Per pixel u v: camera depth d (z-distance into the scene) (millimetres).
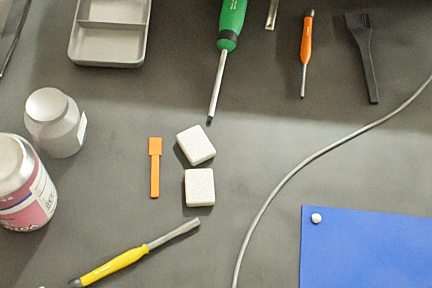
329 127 647
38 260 566
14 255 568
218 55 689
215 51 692
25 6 678
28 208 523
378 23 719
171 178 612
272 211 598
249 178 614
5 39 691
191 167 619
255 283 562
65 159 619
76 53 677
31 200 517
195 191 593
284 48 697
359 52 694
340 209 599
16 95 654
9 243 574
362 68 684
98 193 601
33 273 560
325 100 663
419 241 585
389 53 698
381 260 574
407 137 644
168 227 586
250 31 707
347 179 617
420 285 564
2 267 562
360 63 689
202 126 643
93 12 710
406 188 614
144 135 635
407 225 593
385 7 732
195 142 619
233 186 610
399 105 663
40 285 555
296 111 655
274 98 663
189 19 713
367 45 695
